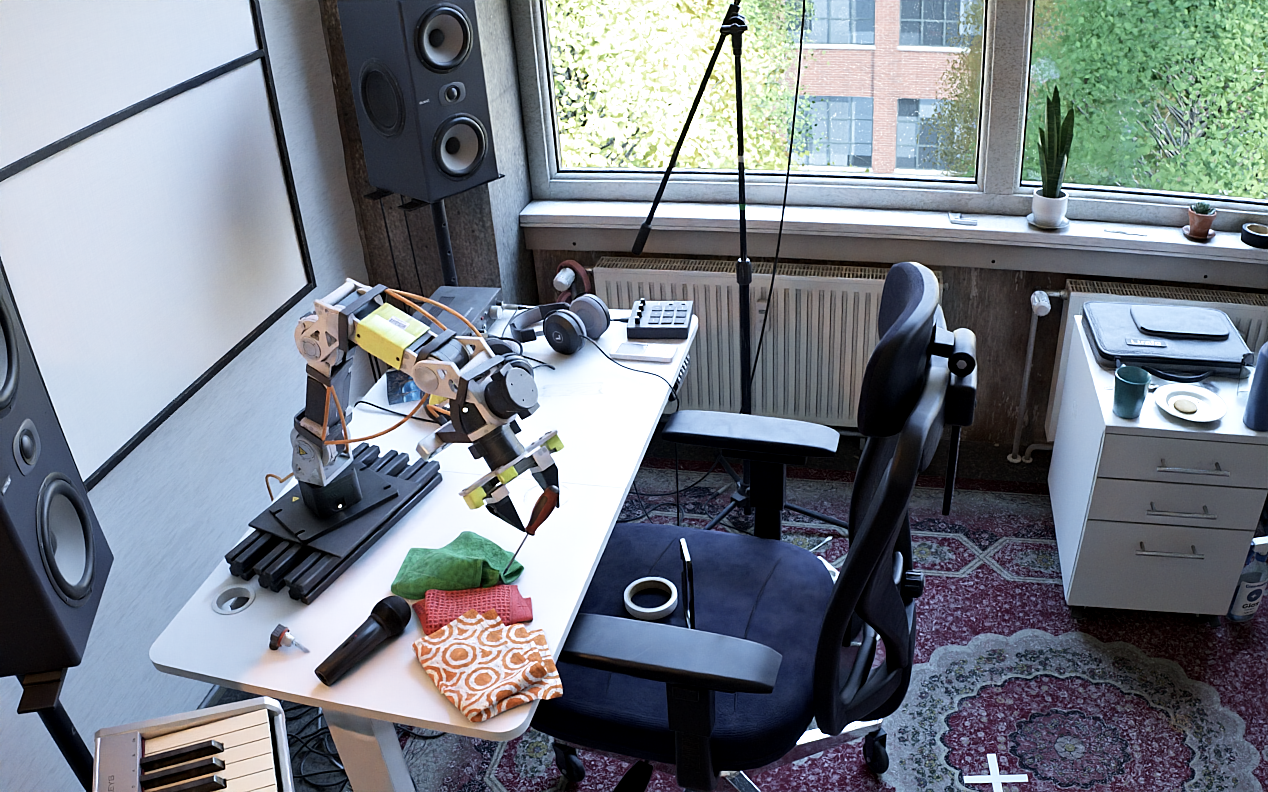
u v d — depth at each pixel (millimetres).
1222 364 2211
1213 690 2164
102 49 1761
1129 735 2089
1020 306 2879
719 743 1535
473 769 2175
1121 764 2024
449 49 2227
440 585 1449
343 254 2881
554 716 1617
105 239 1841
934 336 1347
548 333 2075
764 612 1753
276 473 2626
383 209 2656
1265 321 2567
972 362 1321
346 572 1530
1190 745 2038
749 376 2641
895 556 1603
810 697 1604
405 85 2186
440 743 2245
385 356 1343
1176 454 2093
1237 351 2231
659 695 1610
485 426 1345
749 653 1383
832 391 3040
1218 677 2196
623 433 1820
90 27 1719
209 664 1365
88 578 1116
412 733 2264
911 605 1642
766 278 2897
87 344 1818
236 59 2177
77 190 1750
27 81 1587
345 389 1486
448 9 2162
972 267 2857
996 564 2634
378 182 2451
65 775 1867
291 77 2527
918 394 1410
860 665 1618
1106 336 2331
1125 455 2127
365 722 1395
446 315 2161
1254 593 2289
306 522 1555
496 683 1283
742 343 2592
